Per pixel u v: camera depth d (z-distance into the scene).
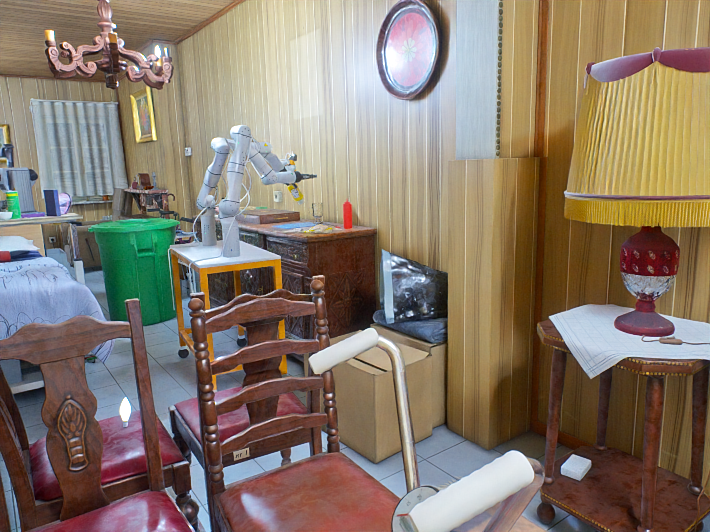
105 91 8.280
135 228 4.287
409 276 2.634
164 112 5.937
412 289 2.628
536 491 0.516
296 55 3.873
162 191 6.023
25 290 2.668
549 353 2.432
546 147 2.301
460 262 2.385
